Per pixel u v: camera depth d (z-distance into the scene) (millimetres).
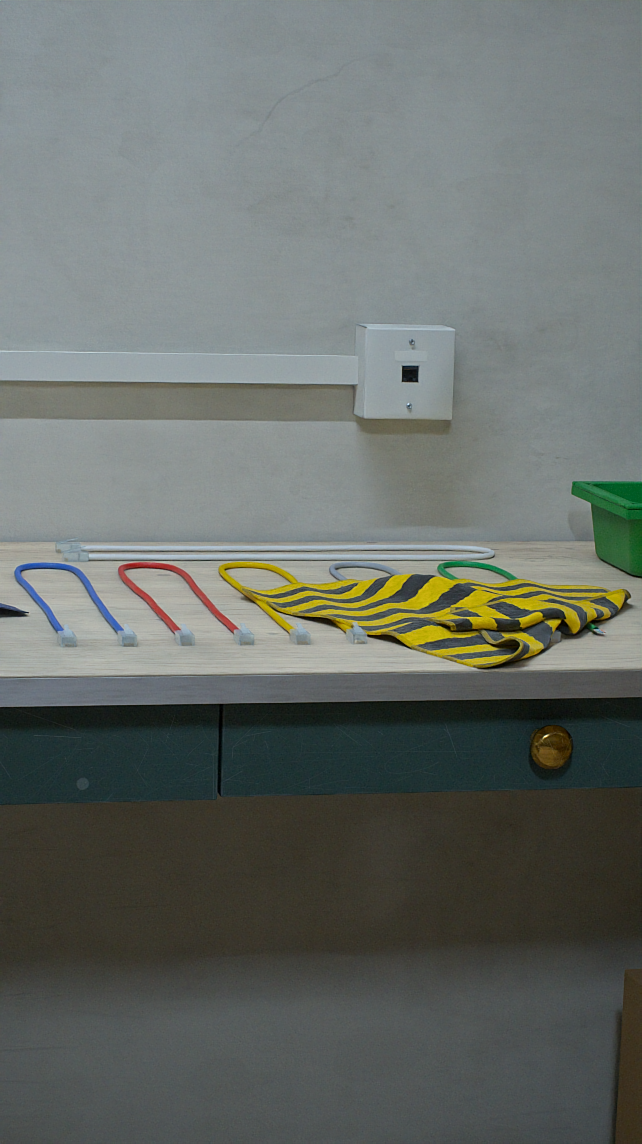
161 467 2514
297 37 2475
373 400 2499
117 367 2471
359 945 2637
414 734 2020
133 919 2581
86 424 2491
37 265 2456
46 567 2340
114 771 1972
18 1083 2583
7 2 2411
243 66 2468
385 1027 2658
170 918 2589
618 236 2575
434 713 2020
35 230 2451
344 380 2521
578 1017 2703
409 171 2519
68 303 2469
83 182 2453
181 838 2578
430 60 2506
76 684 1902
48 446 2486
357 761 2013
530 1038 2695
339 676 1945
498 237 2549
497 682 1972
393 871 2632
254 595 2198
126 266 2475
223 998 2615
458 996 2670
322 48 2481
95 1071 2598
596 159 2558
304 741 2001
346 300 2526
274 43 2471
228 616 2144
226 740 1988
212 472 2525
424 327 2512
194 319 2497
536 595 2254
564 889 2676
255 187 2489
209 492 2528
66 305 2468
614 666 1995
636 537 2385
